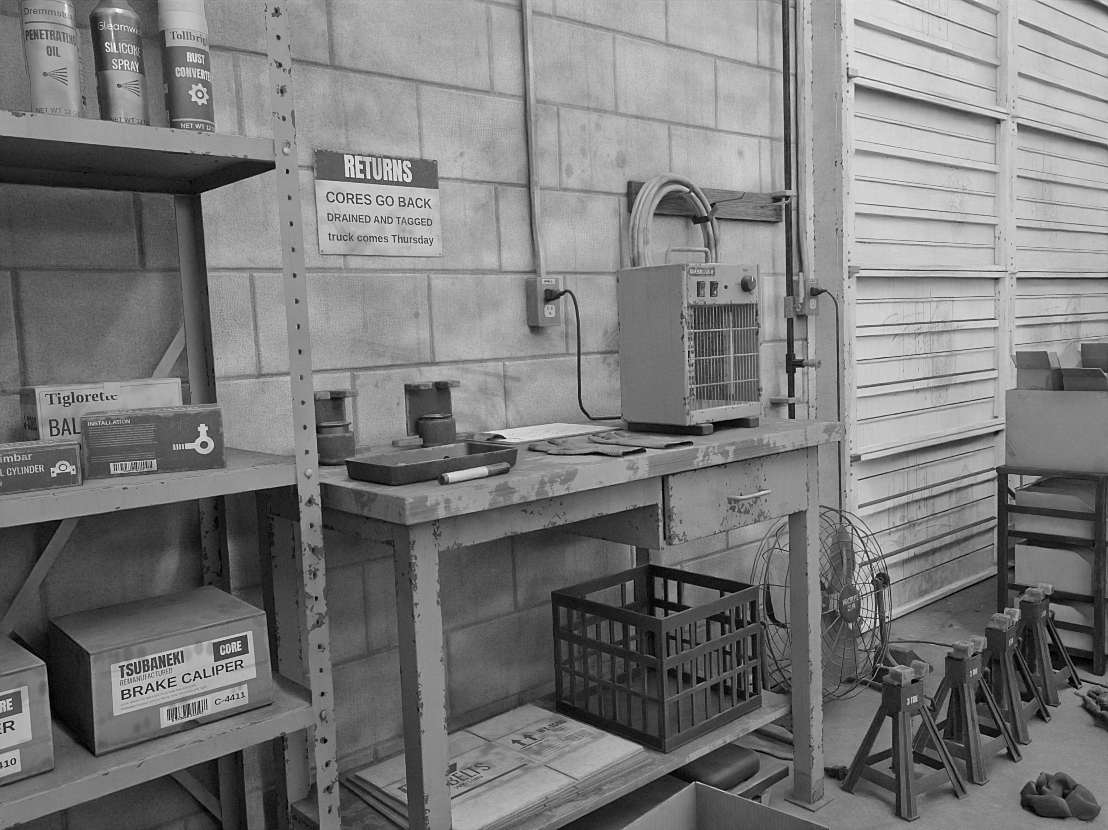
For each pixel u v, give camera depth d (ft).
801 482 6.743
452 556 7.224
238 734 4.670
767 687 7.998
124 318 5.588
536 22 7.532
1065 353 9.510
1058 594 9.656
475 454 5.062
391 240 6.739
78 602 5.496
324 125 6.370
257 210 6.092
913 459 11.684
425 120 6.891
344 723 6.675
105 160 4.980
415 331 6.914
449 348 7.115
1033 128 13.456
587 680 6.933
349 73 6.483
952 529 12.431
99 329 5.502
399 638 4.793
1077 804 6.798
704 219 8.546
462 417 7.223
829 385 10.162
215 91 5.885
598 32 7.975
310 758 6.512
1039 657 8.860
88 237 5.447
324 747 4.972
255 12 6.028
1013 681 8.126
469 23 7.107
